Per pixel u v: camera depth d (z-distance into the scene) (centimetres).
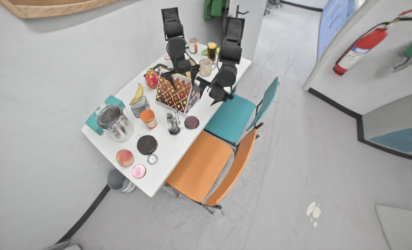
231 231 110.1
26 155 56.8
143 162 65.7
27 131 53.5
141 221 112.5
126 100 85.0
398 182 127.2
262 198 124.1
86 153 86.6
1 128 48.8
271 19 351.0
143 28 81.5
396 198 119.6
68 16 48.6
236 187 129.9
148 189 59.6
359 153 143.6
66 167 75.3
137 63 93.7
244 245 103.2
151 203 121.4
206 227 112.1
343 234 103.4
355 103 158.2
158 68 99.8
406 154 137.9
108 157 66.3
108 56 71.7
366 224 107.7
